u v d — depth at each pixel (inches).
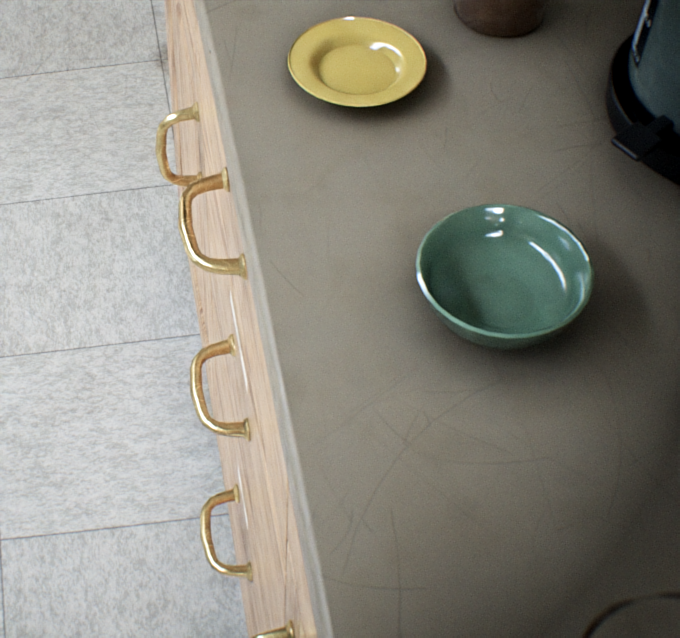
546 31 42.62
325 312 35.62
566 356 34.17
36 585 71.31
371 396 33.76
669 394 33.13
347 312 35.58
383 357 34.54
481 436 32.75
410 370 34.21
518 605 29.62
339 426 33.23
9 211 89.58
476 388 33.71
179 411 78.36
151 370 80.42
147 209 89.00
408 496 31.77
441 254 35.67
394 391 33.82
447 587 30.09
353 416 33.40
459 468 32.19
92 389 79.73
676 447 32.07
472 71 41.51
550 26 42.78
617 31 42.48
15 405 79.26
